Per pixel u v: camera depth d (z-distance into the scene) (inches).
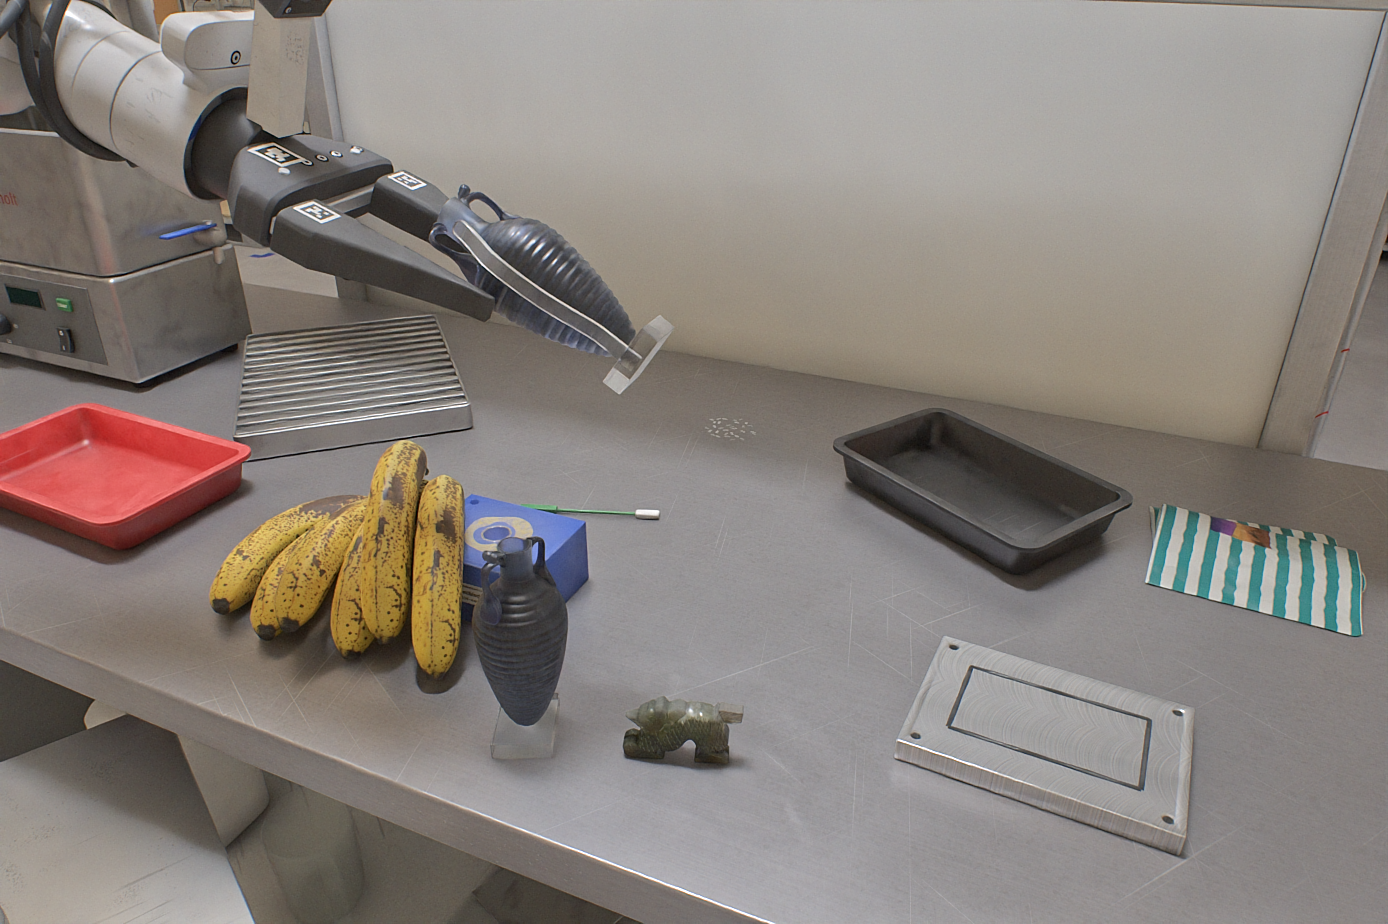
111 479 36.07
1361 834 21.55
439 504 27.20
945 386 45.43
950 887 20.33
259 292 57.53
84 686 27.33
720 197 45.93
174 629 28.03
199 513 34.06
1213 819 21.98
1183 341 40.30
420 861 53.90
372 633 26.06
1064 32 37.23
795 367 48.18
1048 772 22.48
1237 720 24.95
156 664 26.60
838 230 44.30
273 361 47.14
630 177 47.37
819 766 23.47
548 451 38.73
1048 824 21.86
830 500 35.34
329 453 38.40
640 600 29.62
